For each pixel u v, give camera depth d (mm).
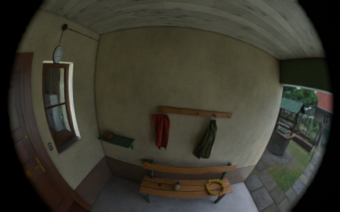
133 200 1015
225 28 729
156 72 1004
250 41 781
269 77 890
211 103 1030
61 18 250
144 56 976
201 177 1283
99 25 710
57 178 292
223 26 705
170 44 932
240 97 989
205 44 904
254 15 363
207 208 906
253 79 928
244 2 290
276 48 600
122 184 1295
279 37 399
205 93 1013
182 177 1299
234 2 337
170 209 939
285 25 208
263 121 1022
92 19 551
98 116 1174
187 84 1008
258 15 336
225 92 994
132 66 1006
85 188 654
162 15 692
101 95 1104
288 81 682
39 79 272
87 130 980
